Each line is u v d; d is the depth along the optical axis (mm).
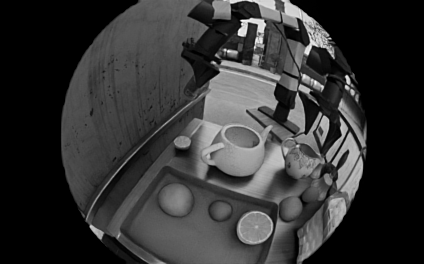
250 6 168
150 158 489
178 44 397
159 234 170
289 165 285
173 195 210
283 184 295
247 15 187
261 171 324
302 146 316
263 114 536
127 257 96
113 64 197
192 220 207
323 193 240
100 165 243
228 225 207
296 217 204
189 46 239
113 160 295
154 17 215
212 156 294
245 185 287
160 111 470
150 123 434
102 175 252
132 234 150
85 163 184
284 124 481
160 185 253
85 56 89
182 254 147
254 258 145
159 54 337
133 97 315
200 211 225
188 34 416
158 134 467
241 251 161
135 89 310
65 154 102
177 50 410
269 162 351
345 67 107
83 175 173
